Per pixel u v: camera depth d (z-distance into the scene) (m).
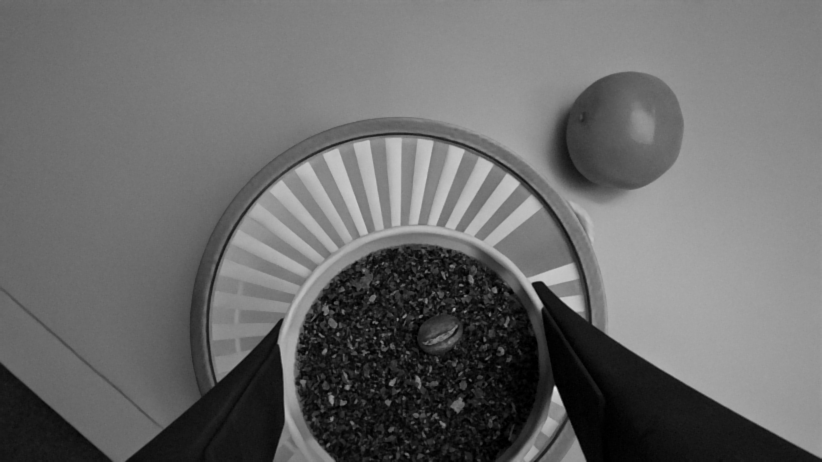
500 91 0.393
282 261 0.315
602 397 0.107
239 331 0.312
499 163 0.314
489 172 0.317
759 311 0.382
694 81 0.393
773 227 0.385
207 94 0.395
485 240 0.316
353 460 0.160
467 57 0.395
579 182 0.389
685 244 0.385
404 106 0.393
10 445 1.165
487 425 0.159
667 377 0.108
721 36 0.395
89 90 0.395
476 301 0.169
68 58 0.397
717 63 0.394
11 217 0.390
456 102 0.393
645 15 0.396
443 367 0.163
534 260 0.314
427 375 0.165
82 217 0.389
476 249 0.167
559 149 0.390
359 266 0.173
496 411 0.160
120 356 0.382
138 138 0.393
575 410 0.130
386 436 0.161
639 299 0.383
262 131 0.392
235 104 0.394
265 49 0.397
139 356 0.382
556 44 0.395
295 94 0.394
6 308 0.388
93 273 0.386
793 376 0.378
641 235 0.386
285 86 0.395
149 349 0.383
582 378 0.118
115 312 0.384
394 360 0.165
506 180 0.316
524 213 0.315
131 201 0.390
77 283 0.386
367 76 0.395
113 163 0.392
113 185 0.391
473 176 0.317
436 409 0.160
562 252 0.313
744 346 0.380
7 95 0.396
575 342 0.132
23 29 0.399
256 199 0.314
